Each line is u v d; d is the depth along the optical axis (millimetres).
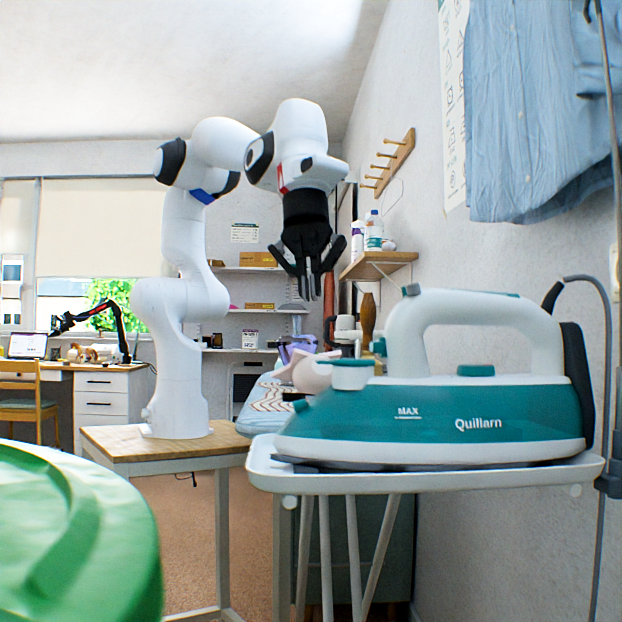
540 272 947
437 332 1606
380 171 2591
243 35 2685
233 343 4208
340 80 3213
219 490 1588
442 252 1566
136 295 1290
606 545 695
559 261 876
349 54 2885
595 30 531
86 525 295
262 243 4257
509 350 1080
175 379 1315
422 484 418
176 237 1331
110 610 207
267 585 2045
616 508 681
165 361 1321
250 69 3073
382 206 2534
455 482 419
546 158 718
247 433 610
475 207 948
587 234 786
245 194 4265
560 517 834
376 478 414
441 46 1539
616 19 523
